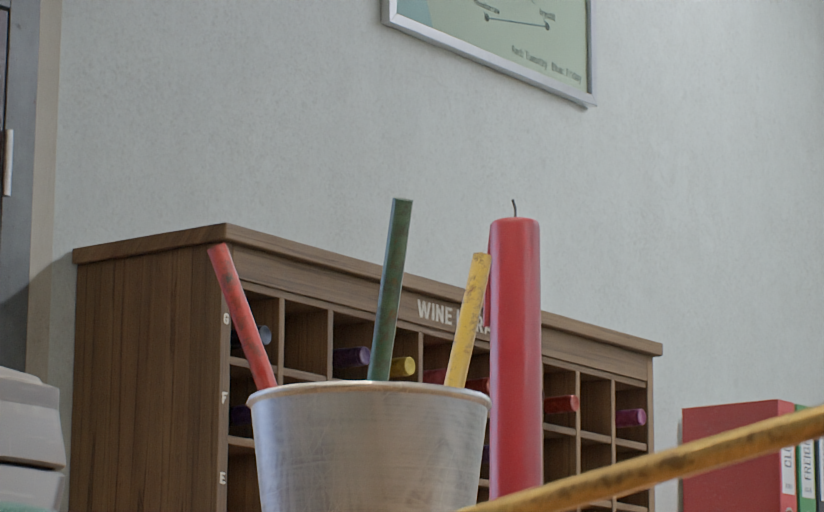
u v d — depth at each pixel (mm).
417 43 4421
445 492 740
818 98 5740
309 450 736
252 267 3496
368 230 4231
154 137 3805
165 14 3862
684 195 5158
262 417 752
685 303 5105
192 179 3867
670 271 5070
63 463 650
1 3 3550
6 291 3487
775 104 5555
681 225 5132
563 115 4801
